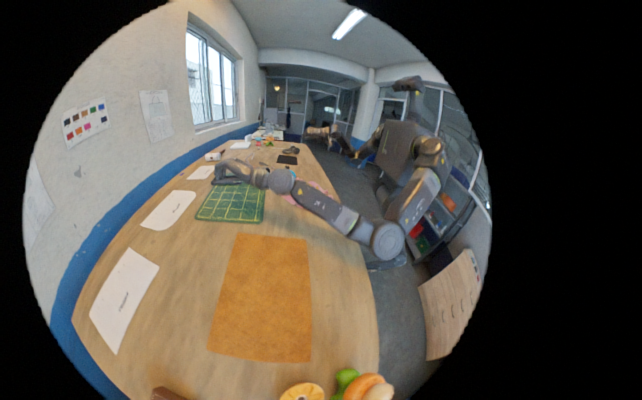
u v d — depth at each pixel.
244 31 0.739
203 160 0.852
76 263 0.178
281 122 3.985
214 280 0.272
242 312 0.222
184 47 0.317
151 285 0.244
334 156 3.813
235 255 0.319
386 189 0.445
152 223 0.397
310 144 4.910
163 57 0.262
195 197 0.508
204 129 1.075
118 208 0.386
